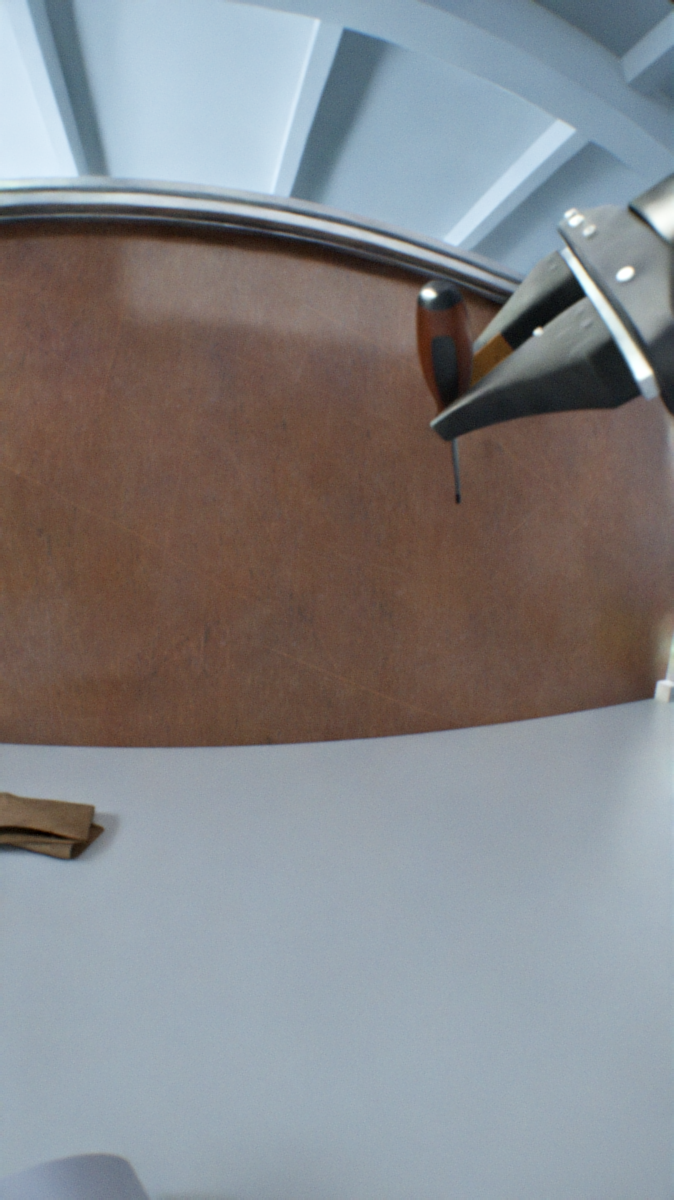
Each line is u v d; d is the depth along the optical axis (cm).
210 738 55.5
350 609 58.2
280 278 49.4
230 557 53.1
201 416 49.7
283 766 52.1
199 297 47.2
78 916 25.5
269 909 29.2
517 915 28.2
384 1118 14.5
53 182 36.2
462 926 27.7
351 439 55.0
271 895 30.7
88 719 50.8
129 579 50.1
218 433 50.5
